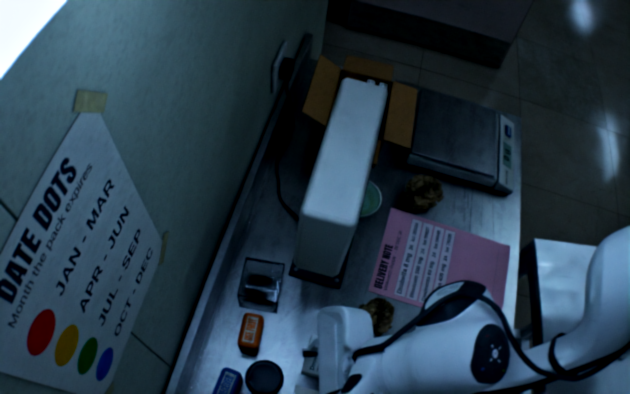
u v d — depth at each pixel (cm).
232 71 67.1
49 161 29.8
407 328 54.7
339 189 60.9
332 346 65.3
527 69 261.0
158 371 69.4
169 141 51.3
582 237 206.0
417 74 248.4
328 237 62.7
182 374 76.6
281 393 84.2
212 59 57.2
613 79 268.0
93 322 42.7
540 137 234.5
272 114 104.9
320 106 102.2
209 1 49.9
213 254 87.5
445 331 50.6
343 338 62.6
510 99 246.2
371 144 65.0
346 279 96.5
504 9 222.4
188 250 70.4
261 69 84.4
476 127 112.3
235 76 69.4
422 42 257.5
